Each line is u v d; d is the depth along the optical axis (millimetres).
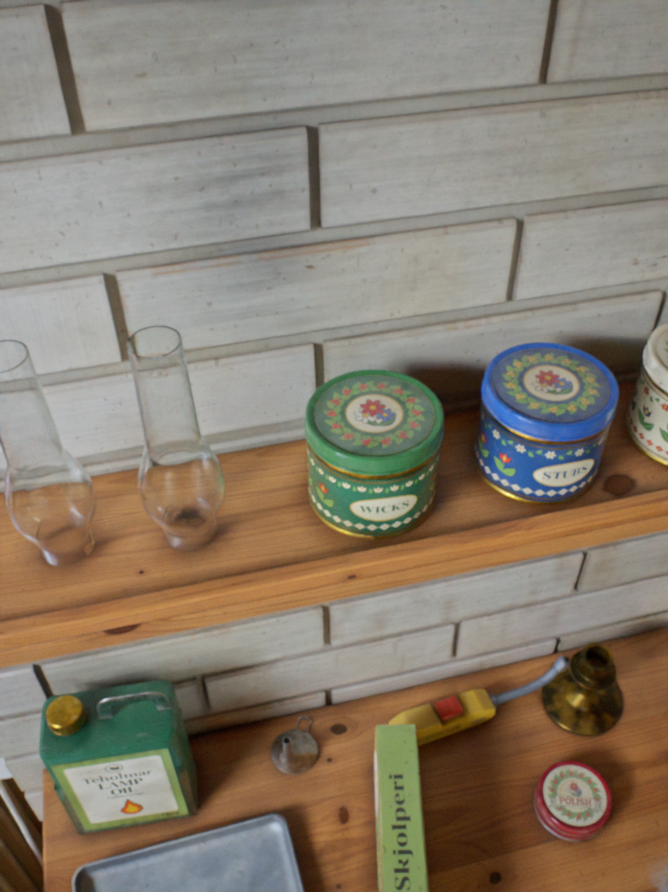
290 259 520
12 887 1193
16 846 1211
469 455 608
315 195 501
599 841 789
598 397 543
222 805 819
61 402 550
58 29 406
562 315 604
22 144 440
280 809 815
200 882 764
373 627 818
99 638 507
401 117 477
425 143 489
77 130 442
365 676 877
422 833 720
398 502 532
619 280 595
